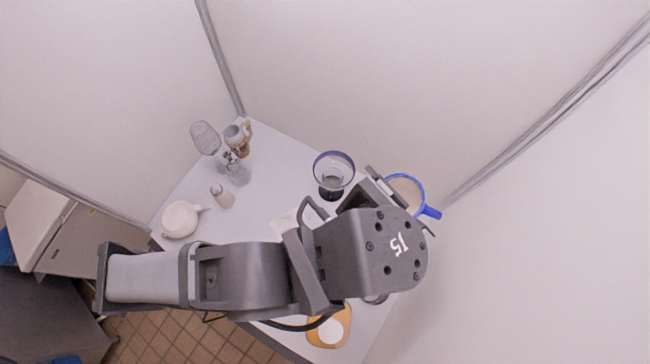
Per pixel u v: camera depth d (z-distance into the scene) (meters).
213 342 1.225
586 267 0.136
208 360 1.168
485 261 0.315
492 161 0.422
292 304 0.163
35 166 0.290
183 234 0.620
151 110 0.524
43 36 0.215
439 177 0.575
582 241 0.153
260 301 0.145
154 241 0.665
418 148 0.536
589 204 0.161
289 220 0.713
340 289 0.141
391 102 0.468
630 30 0.122
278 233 0.694
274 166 0.796
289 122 0.768
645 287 0.077
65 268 0.808
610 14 0.128
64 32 0.244
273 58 0.541
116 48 0.355
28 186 0.757
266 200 0.741
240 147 0.736
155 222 0.691
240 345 1.231
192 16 0.478
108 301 0.192
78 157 0.381
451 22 0.269
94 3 0.264
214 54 0.616
